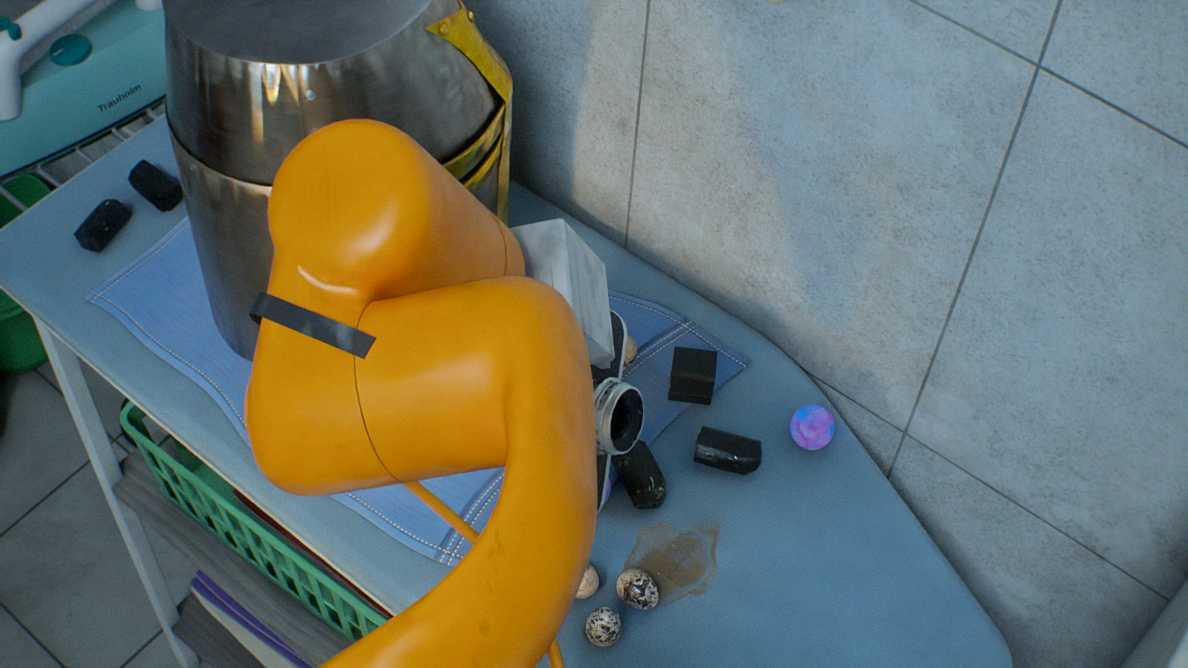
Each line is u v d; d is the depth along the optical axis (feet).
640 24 3.505
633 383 3.707
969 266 3.283
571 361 1.752
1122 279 2.996
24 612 6.152
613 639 3.178
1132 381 3.155
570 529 1.650
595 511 1.742
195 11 2.964
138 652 6.074
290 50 2.891
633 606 3.257
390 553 3.353
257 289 3.381
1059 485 3.536
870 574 3.383
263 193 3.098
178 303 3.795
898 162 3.229
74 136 4.215
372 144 1.833
